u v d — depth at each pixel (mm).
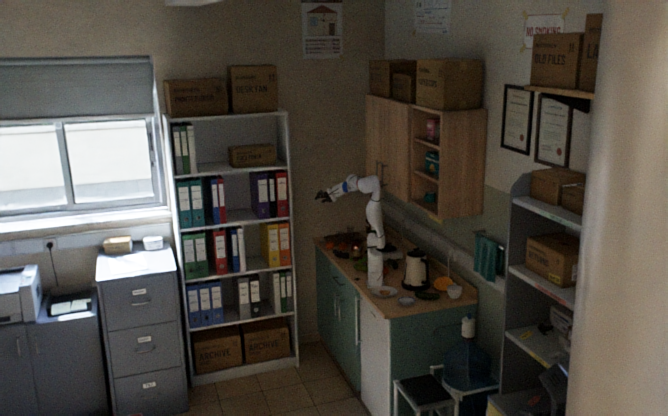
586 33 2290
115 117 4240
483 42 3414
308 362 4825
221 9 4231
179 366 4145
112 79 4185
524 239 2833
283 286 4563
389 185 4094
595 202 112
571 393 126
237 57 4345
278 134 4487
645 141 102
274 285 4538
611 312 112
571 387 126
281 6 4353
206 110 4068
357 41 4594
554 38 2452
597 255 112
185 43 4213
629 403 115
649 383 113
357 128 4771
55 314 3999
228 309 4698
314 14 4438
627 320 111
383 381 3810
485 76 3430
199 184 4165
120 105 4241
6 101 4024
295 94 4545
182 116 4024
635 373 113
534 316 2970
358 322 4138
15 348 3893
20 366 3931
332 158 4768
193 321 4403
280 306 4598
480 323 3777
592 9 2626
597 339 116
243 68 4087
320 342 5122
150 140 4407
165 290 3977
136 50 4128
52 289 4257
